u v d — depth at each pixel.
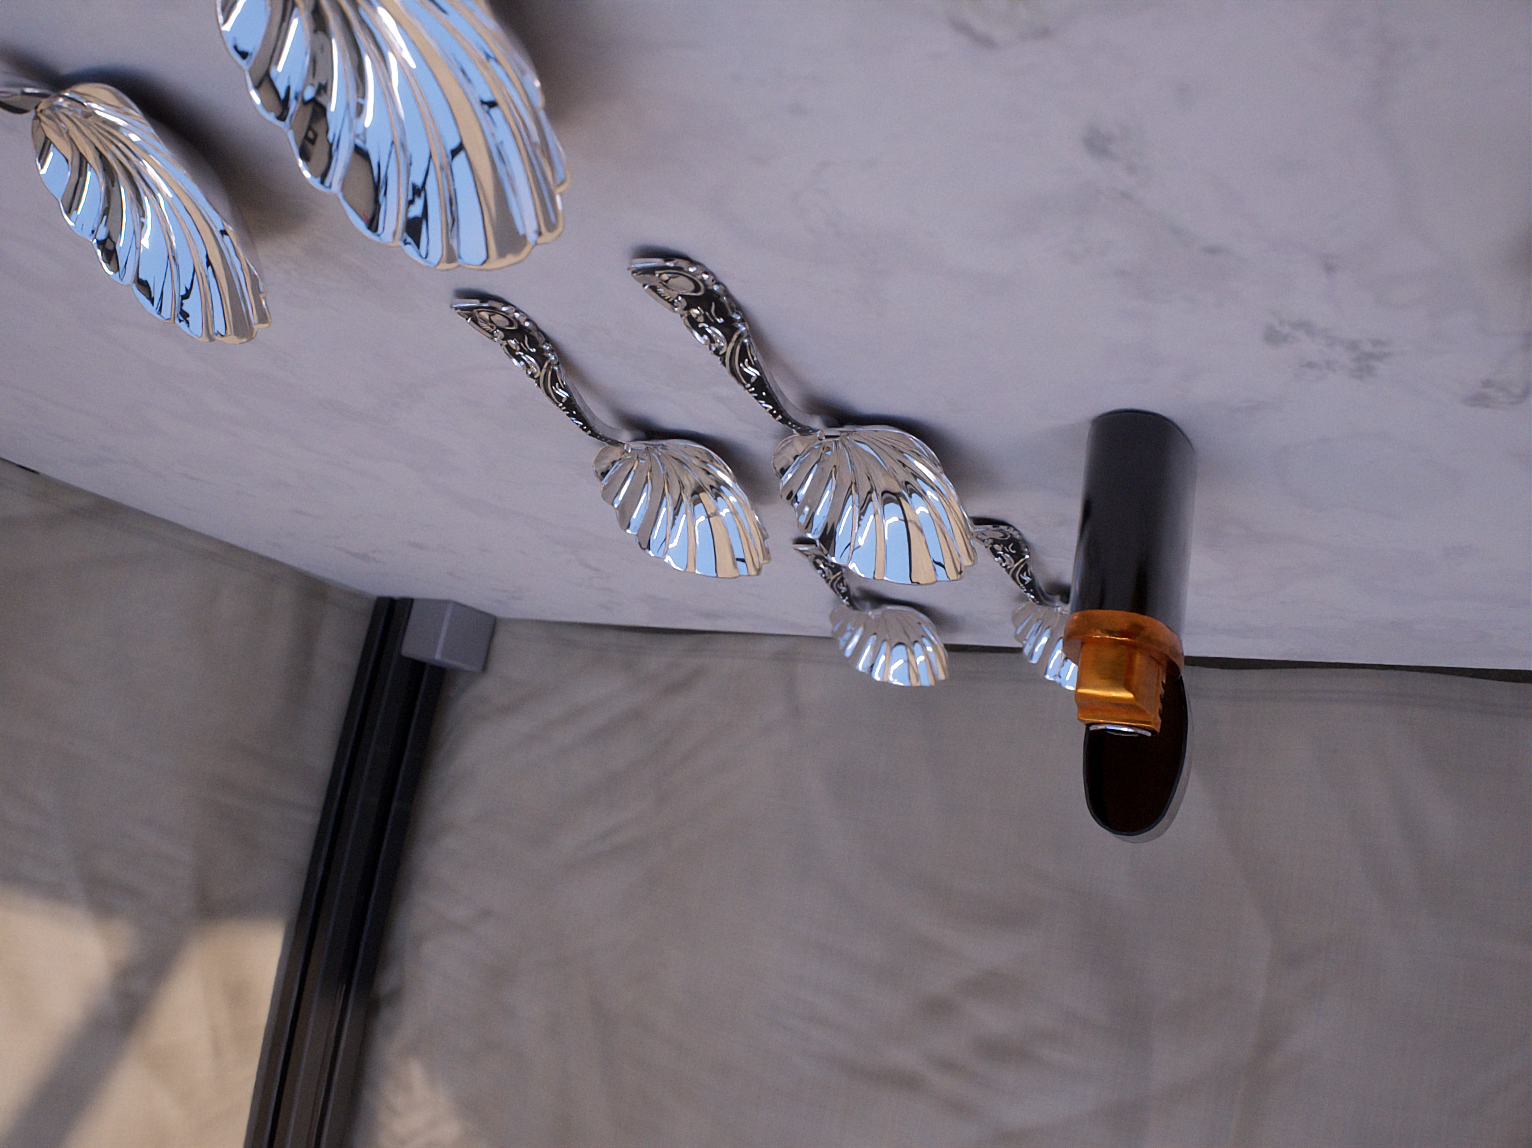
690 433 0.246
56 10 0.122
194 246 0.170
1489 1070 0.279
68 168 0.156
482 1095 0.518
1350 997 0.305
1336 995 0.307
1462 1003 0.289
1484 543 0.208
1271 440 0.186
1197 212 0.127
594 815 0.535
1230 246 0.132
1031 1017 0.365
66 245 0.199
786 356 0.195
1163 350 0.163
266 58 0.119
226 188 0.154
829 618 0.387
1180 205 0.126
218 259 0.169
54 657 0.476
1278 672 0.359
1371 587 0.252
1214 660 0.467
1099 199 0.129
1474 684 0.317
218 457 0.359
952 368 0.186
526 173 0.122
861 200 0.141
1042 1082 0.355
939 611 0.375
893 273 0.159
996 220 0.139
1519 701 0.310
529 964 0.527
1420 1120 0.283
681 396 0.225
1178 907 0.358
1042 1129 0.349
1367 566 0.238
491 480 0.320
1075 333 0.165
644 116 0.132
